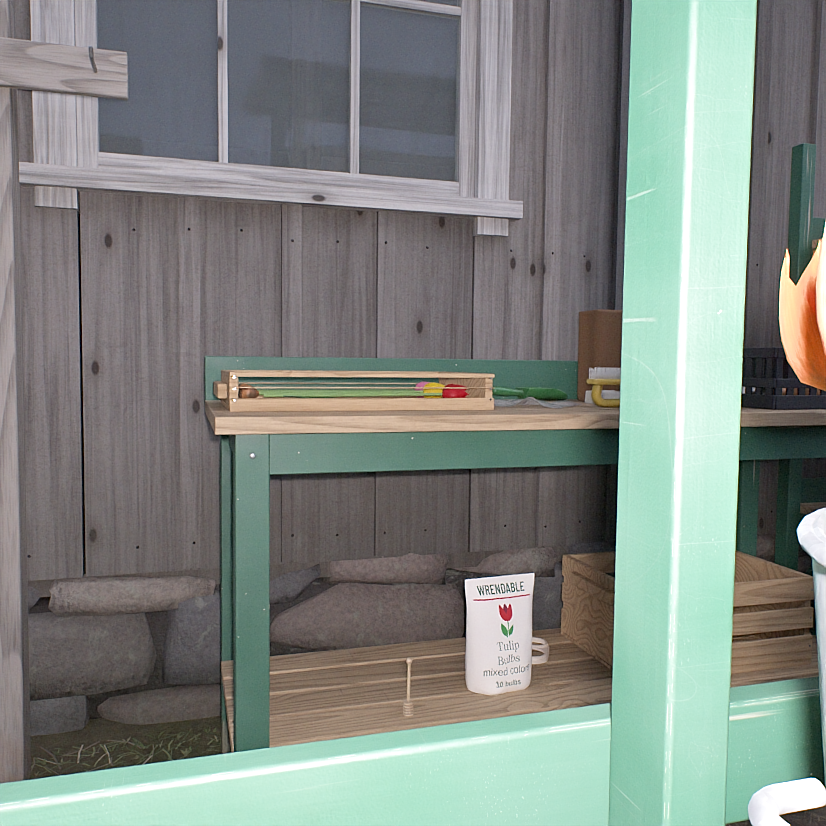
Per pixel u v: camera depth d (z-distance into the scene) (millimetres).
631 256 322
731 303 296
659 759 306
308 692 1550
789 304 263
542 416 1367
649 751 312
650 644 311
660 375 303
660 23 302
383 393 1469
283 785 301
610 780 341
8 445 1550
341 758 309
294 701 1509
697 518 298
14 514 1561
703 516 298
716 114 289
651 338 309
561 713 349
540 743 333
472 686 1559
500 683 1547
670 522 298
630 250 323
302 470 1289
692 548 298
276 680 1607
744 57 291
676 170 292
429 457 1352
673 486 296
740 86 291
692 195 288
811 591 1716
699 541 299
